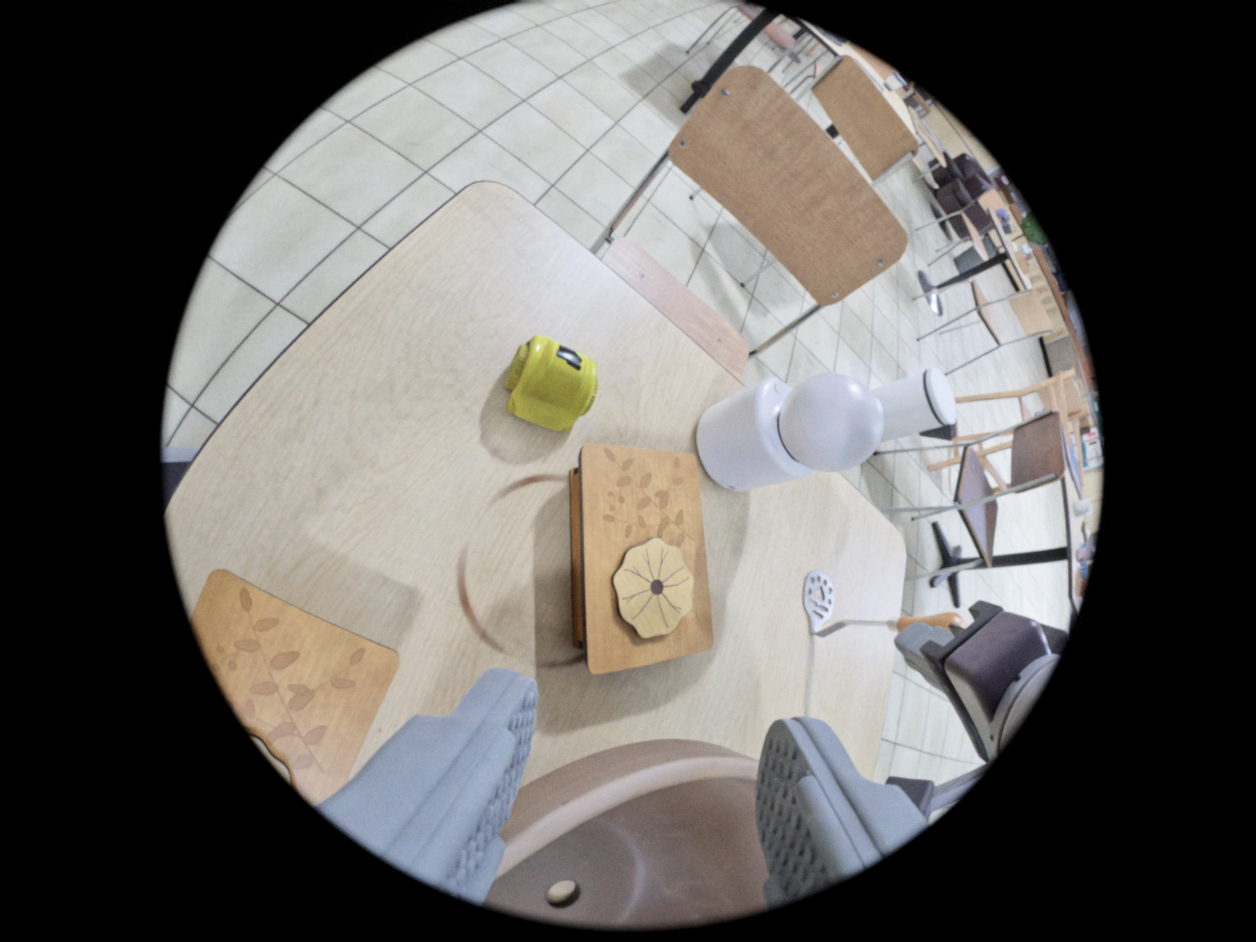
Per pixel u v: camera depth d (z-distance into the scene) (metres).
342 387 0.247
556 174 1.359
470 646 0.252
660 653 0.277
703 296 1.602
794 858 0.057
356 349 0.256
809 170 0.627
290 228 0.875
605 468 0.289
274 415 0.223
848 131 1.213
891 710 1.655
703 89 1.931
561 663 0.279
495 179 1.222
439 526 0.260
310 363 0.239
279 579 0.206
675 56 2.055
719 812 0.239
